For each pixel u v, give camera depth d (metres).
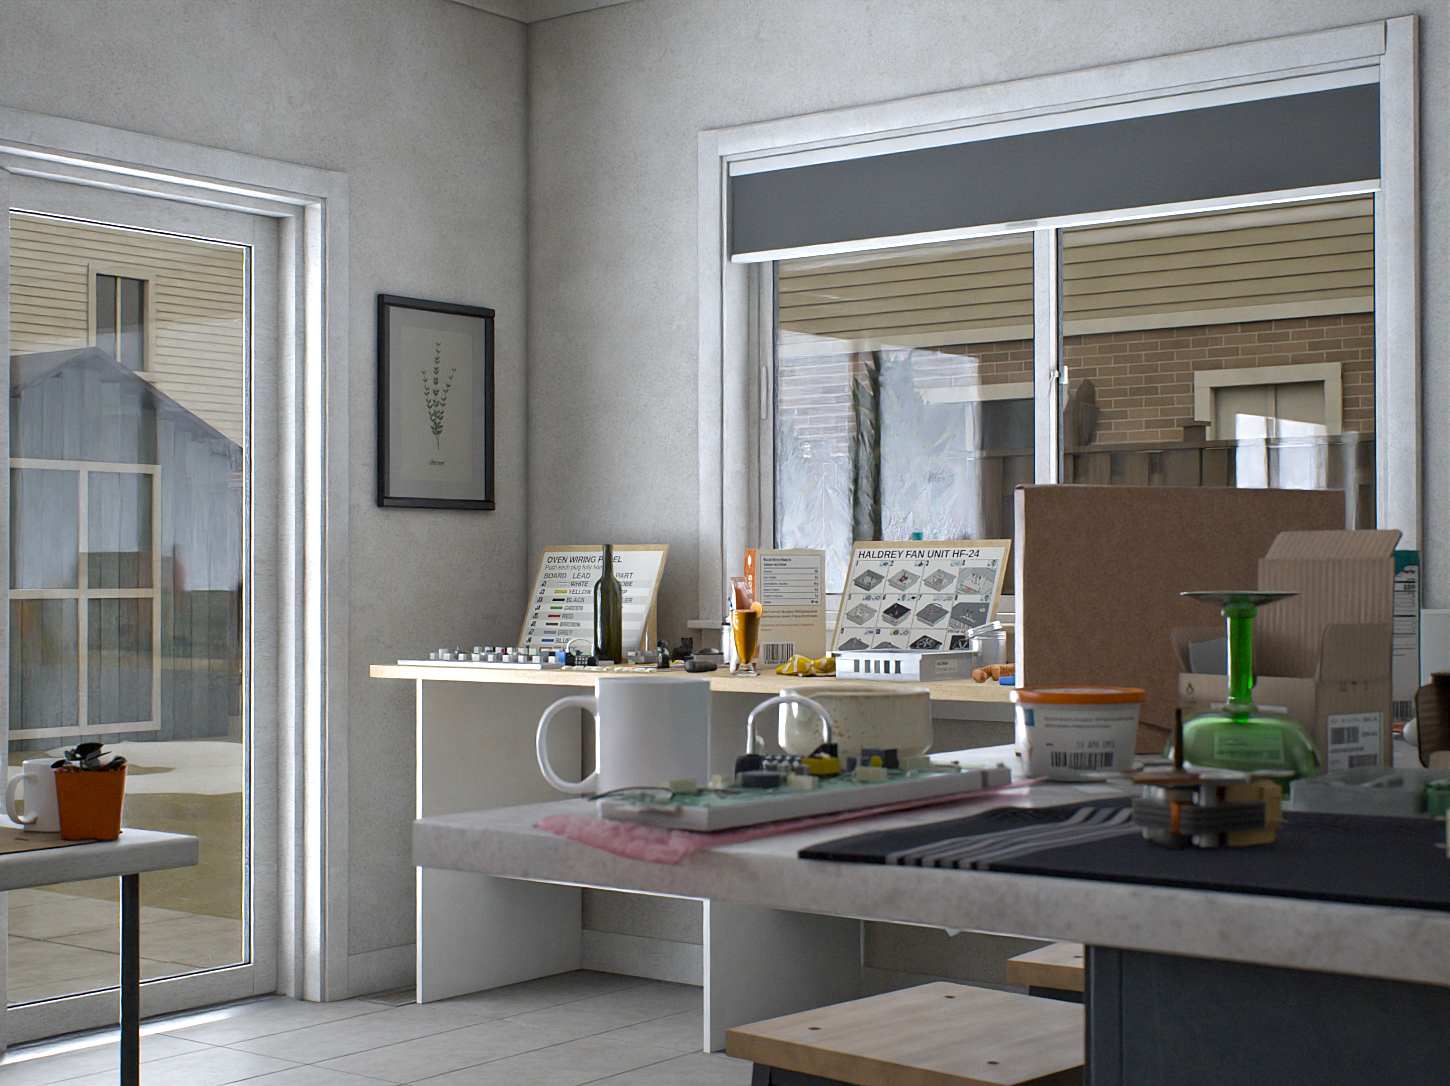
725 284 5.669
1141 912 1.128
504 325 6.029
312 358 5.508
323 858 5.479
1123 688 1.782
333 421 5.503
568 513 6.000
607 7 5.931
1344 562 1.760
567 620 5.734
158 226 5.249
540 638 5.766
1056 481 5.221
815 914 5.212
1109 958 1.210
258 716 5.481
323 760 5.483
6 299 4.850
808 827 1.412
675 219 5.775
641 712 1.484
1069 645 1.962
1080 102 5.030
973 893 1.191
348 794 5.532
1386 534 1.748
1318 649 1.775
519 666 5.238
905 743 1.698
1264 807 1.281
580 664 5.207
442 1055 4.858
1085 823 1.398
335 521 5.504
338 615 5.507
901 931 5.310
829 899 1.250
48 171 4.928
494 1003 5.449
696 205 5.731
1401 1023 1.107
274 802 5.519
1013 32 5.141
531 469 6.088
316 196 5.483
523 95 6.100
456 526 5.870
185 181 5.186
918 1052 1.933
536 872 1.392
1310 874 1.160
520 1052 4.887
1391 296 4.555
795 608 5.218
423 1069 4.720
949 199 5.277
